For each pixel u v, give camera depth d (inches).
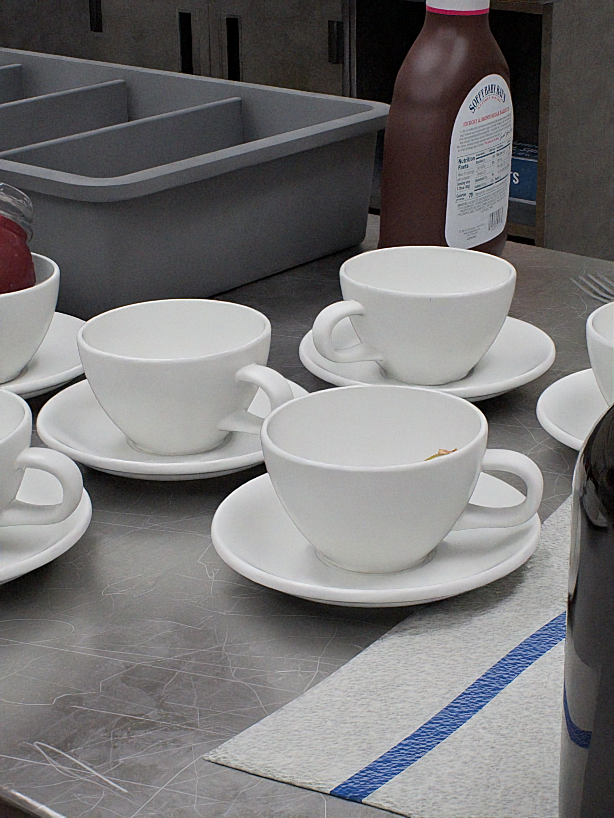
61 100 51.34
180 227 42.24
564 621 27.64
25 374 38.18
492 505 30.46
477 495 30.85
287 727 24.77
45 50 162.25
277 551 29.56
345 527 27.73
